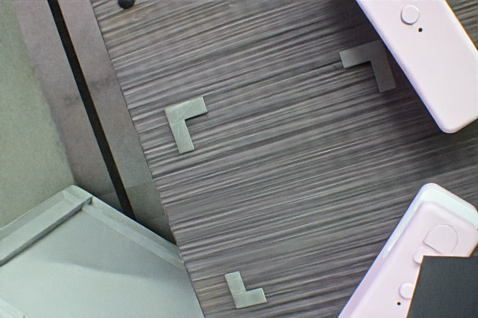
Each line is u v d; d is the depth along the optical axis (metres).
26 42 1.042
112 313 0.838
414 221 0.300
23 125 1.076
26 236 0.892
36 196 1.101
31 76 1.053
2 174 1.105
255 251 0.348
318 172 0.332
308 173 0.333
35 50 1.042
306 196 0.336
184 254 0.357
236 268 0.353
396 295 0.309
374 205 0.330
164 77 0.336
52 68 1.043
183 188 0.348
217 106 0.334
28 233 0.901
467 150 0.315
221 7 0.323
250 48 0.324
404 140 0.320
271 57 0.323
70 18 1.018
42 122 1.068
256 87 0.328
